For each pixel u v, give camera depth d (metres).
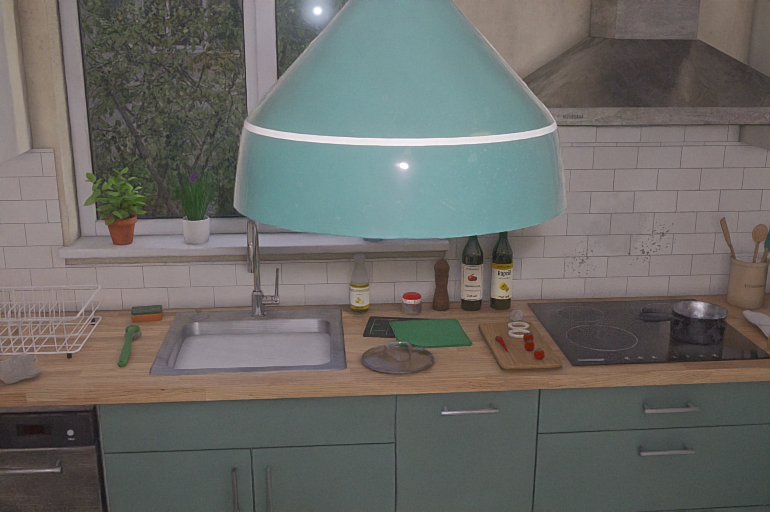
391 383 2.247
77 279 2.732
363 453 2.332
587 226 2.830
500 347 2.426
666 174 2.803
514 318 2.674
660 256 2.883
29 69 2.546
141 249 2.690
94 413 2.249
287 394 2.230
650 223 2.847
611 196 2.808
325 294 2.818
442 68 0.520
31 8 2.498
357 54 0.527
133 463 2.282
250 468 2.316
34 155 2.612
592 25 2.621
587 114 2.236
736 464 2.446
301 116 0.519
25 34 2.517
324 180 0.504
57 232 2.684
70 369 2.309
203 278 2.767
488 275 2.849
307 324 2.700
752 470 2.457
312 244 2.739
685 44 2.428
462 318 2.709
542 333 2.583
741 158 2.810
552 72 2.506
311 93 0.526
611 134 2.750
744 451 2.436
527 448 2.372
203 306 2.794
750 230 2.885
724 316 2.532
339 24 0.552
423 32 0.531
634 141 2.763
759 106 2.274
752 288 2.779
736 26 2.692
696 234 2.872
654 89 2.295
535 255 2.843
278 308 2.797
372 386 2.245
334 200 0.503
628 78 2.318
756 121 2.281
